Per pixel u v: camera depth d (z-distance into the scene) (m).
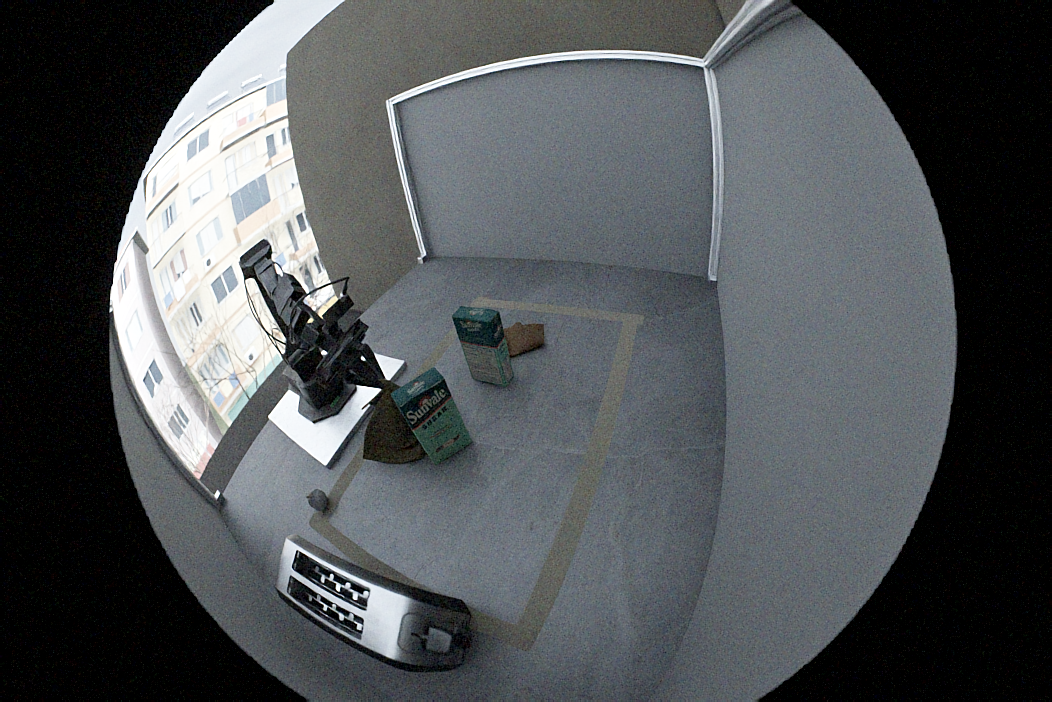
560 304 0.967
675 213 0.909
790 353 0.294
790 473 0.222
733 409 0.541
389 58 1.094
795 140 0.211
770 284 0.391
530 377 0.762
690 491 0.487
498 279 1.129
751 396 0.437
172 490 0.190
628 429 0.617
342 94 1.307
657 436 0.592
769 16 0.073
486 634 0.332
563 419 0.660
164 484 0.160
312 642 0.226
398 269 2.089
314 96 1.339
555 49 0.923
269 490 0.537
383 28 0.932
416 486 0.569
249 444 1.535
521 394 0.726
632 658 0.263
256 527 0.440
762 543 0.219
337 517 0.506
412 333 0.957
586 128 0.838
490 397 0.730
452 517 0.515
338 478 0.583
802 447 0.213
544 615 0.358
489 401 0.721
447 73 1.124
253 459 0.610
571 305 0.956
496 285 1.099
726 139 0.621
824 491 0.142
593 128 0.831
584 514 0.496
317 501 0.496
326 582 0.312
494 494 0.547
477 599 0.387
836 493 0.121
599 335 0.841
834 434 0.155
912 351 0.060
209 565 0.140
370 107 1.347
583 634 0.320
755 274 0.480
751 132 0.386
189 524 0.178
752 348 0.474
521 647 0.310
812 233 0.225
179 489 0.237
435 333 0.940
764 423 0.347
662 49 0.763
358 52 1.067
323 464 0.594
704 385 0.664
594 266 1.117
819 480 0.157
